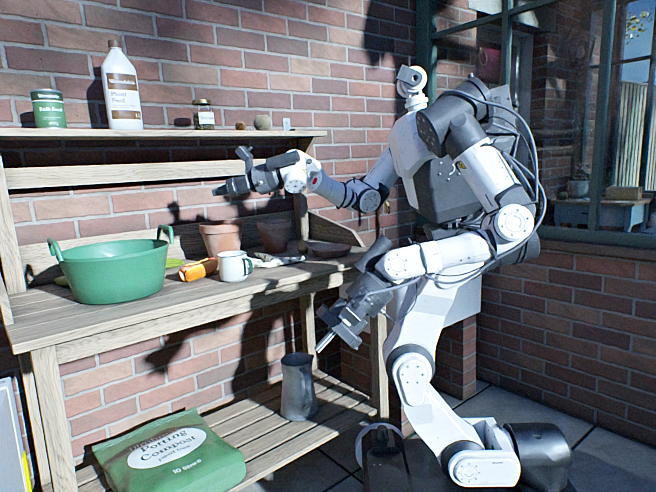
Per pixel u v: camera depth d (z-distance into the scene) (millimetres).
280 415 1734
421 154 1115
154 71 1585
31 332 989
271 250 1707
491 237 965
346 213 2238
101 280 1131
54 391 1006
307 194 2070
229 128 1788
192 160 1707
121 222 1571
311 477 1734
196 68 1678
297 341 2131
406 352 1281
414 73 1151
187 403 1808
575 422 2006
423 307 1271
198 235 1705
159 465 1340
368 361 2024
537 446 1344
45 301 1223
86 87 1460
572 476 1682
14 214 1377
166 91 1618
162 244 1338
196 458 1363
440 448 1361
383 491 1382
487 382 2376
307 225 1974
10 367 1417
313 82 2021
